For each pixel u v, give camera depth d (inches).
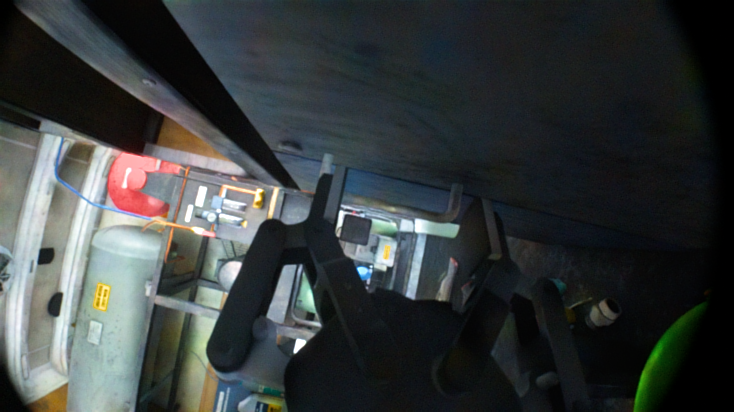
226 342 4.00
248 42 4.96
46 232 63.92
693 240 11.43
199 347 79.98
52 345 68.28
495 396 4.14
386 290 5.01
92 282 56.22
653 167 5.86
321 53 4.85
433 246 57.36
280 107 7.71
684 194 6.75
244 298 4.48
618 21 2.77
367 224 62.26
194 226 57.46
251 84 6.67
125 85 7.75
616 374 13.47
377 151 9.73
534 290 5.42
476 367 4.05
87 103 19.97
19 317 55.31
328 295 5.16
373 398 3.93
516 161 7.74
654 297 16.10
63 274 70.79
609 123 4.75
